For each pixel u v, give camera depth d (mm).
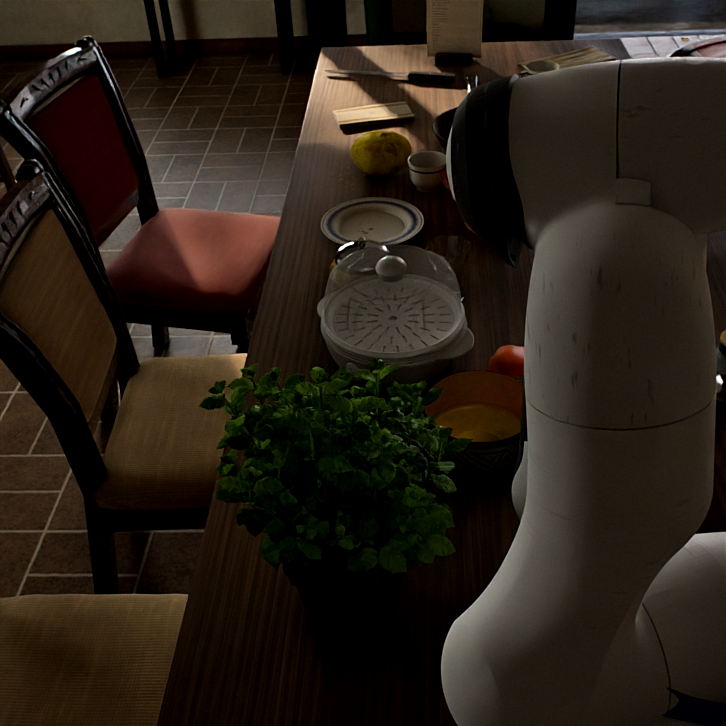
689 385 482
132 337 2804
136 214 3445
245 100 4314
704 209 513
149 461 1660
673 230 474
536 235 526
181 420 1751
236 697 961
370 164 1868
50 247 1601
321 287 1590
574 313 476
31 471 2346
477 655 559
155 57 4537
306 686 968
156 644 1347
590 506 513
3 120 1912
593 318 470
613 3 5264
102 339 1725
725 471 1194
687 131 494
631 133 502
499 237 538
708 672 569
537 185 521
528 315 514
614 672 544
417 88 2313
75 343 1613
